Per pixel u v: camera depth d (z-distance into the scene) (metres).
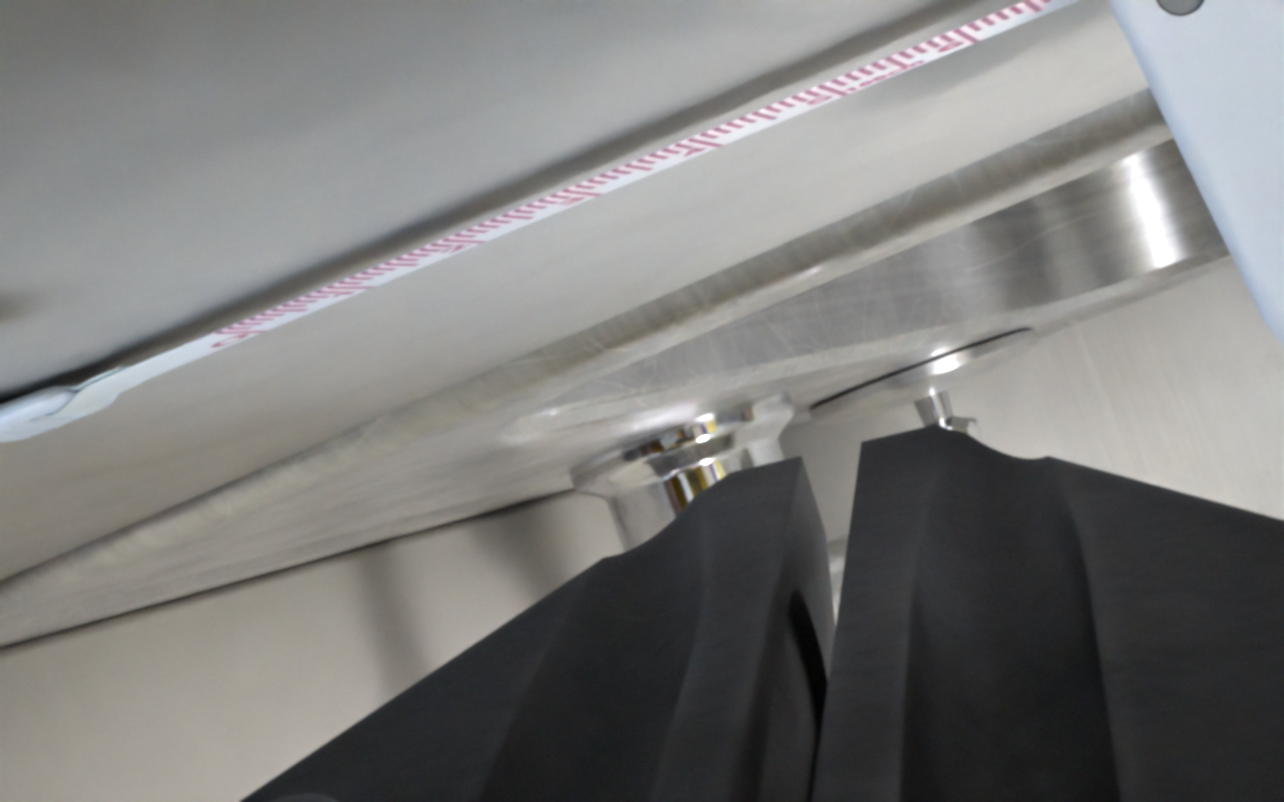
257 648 0.515
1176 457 0.717
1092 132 0.239
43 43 0.095
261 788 0.096
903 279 0.523
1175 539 0.093
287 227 0.149
